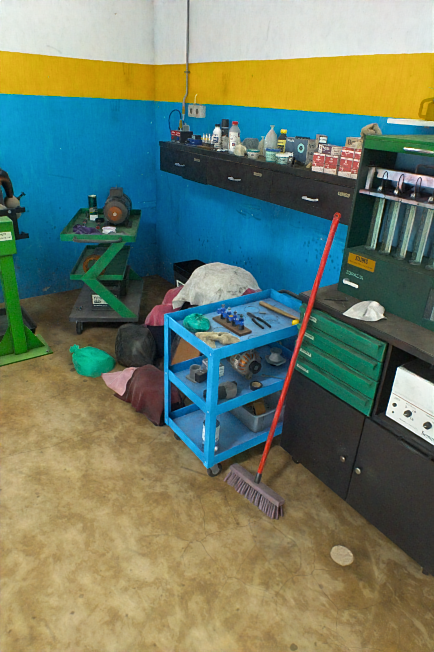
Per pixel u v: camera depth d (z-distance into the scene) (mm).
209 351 1871
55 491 2108
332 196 2260
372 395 1741
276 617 1641
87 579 1736
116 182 4089
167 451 2379
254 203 3231
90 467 2253
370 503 1875
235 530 1963
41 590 1690
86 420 2572
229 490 2162
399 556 1887
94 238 3121
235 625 1610
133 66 3790
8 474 2188
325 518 2042
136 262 4520
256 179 2684
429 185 1617
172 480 2201
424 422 1626
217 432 2174
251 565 1820
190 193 3868
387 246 1849
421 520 1683
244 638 1572
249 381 2268
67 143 3726
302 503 2112
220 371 2281
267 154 2620
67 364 3087
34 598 1662
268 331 2133
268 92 2888
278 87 2811
